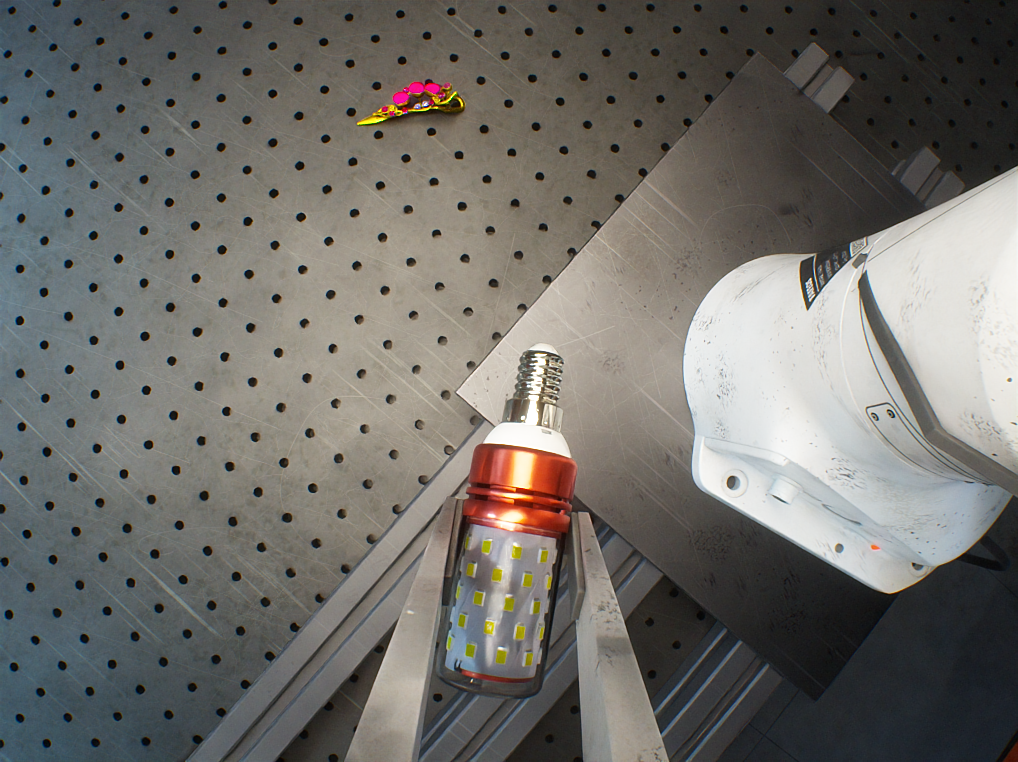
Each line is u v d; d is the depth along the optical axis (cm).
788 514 37.1
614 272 38.1
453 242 42.2
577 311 37.8
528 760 40.8
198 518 40.2
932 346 19.0
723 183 38.8
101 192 40.8
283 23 42.2
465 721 36.8
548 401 18.5
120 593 39.6
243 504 40.5
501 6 43.3
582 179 43.0
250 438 40.7
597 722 12.6
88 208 40.7
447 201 42.3
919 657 133.0
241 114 41.7
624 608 37.7
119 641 39.5
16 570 39.2
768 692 38.0
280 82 42.0
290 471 40.8
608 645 13.7
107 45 41.3
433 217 42.2
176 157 41.3
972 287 17.3
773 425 29.7
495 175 42.6
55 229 40.5
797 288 29.0
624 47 43.7
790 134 39.3
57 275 40.4
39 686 38.9
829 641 37.8
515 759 40.8
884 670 132.3
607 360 37.8
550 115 43.1
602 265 38.0
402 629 13.4
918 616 133.4
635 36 43.8
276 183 41.6
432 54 42.8
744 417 32.1
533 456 17.2
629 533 37.3
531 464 17.2
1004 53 45.9
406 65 42.6
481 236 42.4
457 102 42.8
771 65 39.5
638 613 41.8
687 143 38.8
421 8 42.9
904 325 20.3
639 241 38.3
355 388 41.3
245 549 40.3
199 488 40.3
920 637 133.2
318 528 40.7
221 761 35.8
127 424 40.2
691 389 37.3
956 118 45.2
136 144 41.2
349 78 42.3
